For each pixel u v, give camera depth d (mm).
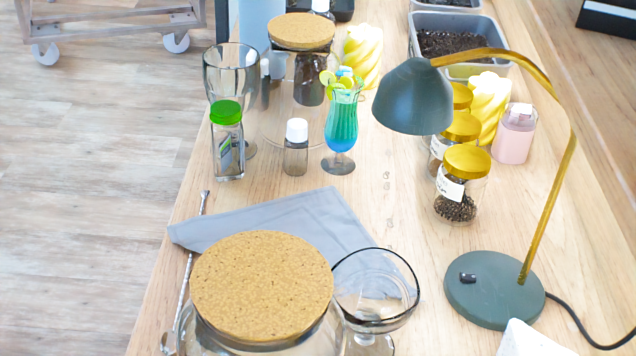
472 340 750
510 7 1361
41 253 2075
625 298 779
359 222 896
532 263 853
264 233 565
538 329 768
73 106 2746
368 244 864
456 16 1234
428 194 954
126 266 2051
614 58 536
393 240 874
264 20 1074
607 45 554
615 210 411
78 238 2137
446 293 798
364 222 899
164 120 2699
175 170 2443
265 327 486
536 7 610
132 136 2599
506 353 699
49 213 2223
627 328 769
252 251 547
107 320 1882
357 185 962
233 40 1304
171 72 3010
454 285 794
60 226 2176
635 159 424
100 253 2089
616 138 442
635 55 542
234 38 1311
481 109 1019
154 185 2368
